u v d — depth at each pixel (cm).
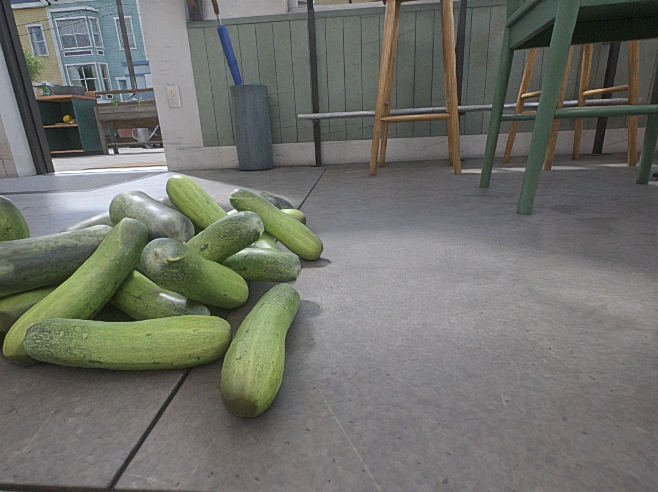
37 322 29.8
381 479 20.3
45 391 28.9
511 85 194.7
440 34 189.7
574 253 53.1
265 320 29.7
